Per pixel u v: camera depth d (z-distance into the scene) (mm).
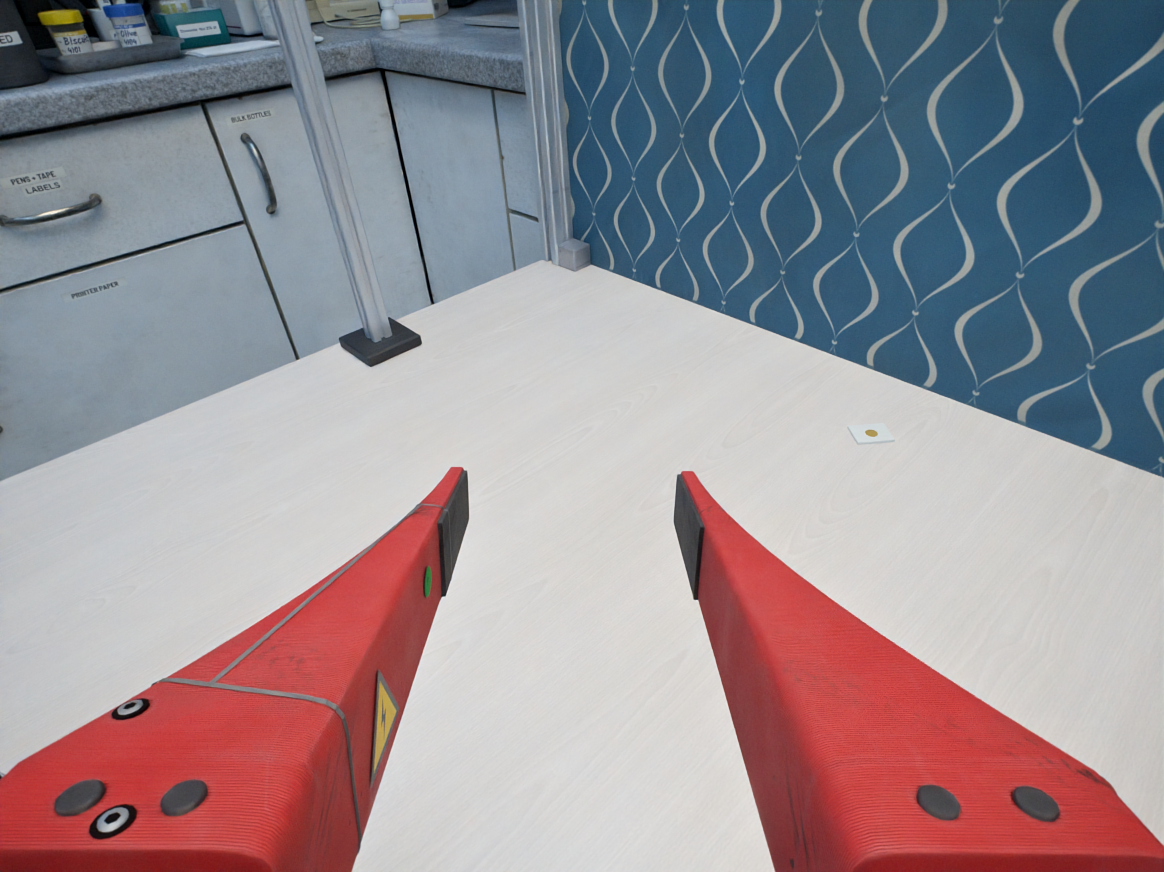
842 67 501
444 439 551
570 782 327
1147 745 328
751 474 498
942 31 446
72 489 524
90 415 999
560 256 803
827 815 77
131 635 411
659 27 596
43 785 74
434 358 655
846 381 587
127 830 69
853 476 490
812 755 83
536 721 353
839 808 76
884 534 444
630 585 421
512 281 786
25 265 875
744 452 518
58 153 851
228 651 99
